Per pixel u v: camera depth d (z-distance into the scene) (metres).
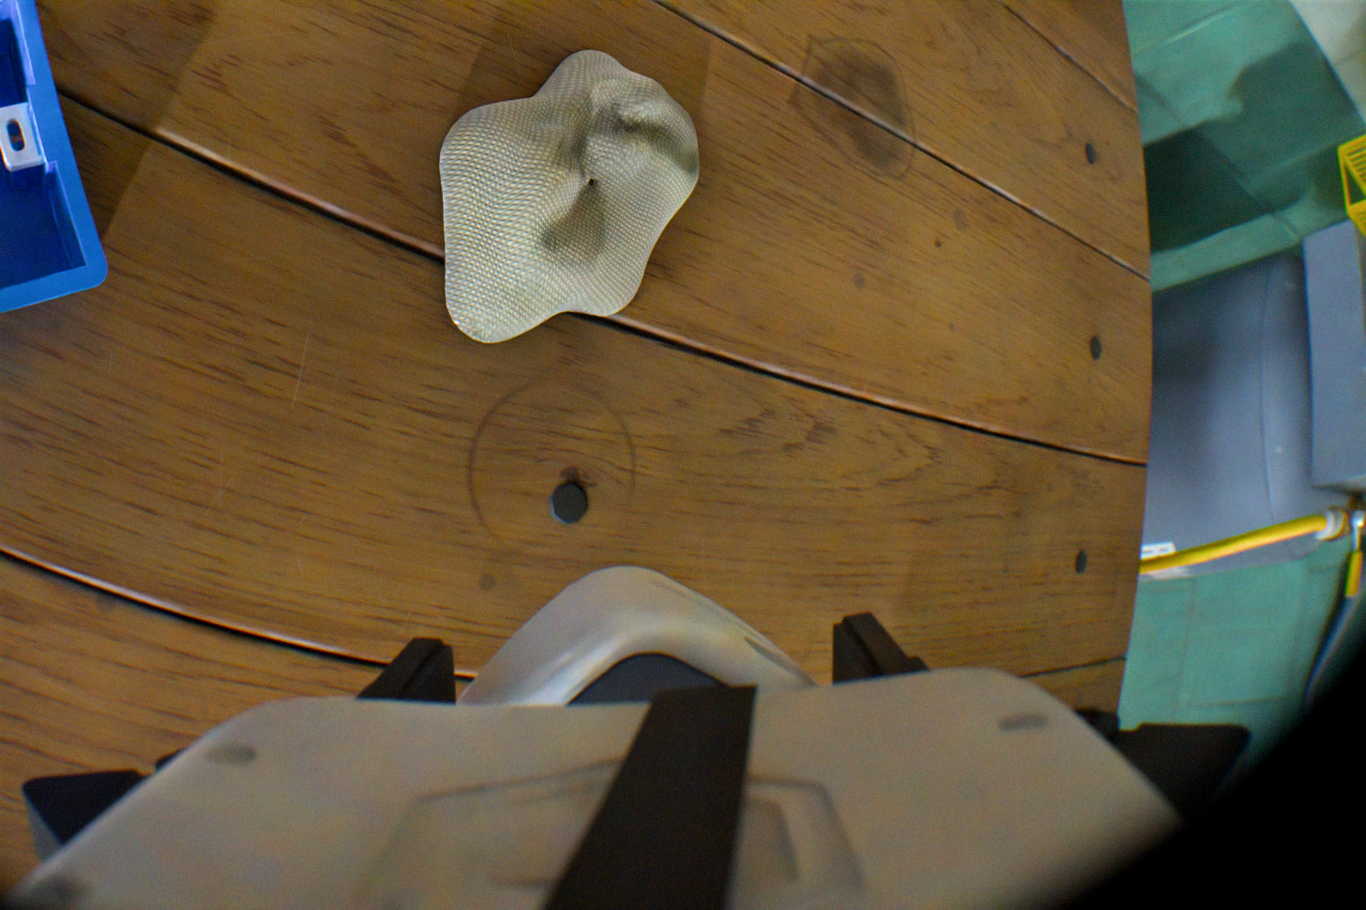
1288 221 1.034
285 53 0.308
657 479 0.311
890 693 0.079
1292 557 0.582
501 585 0.267
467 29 0.349
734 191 0.383
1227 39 0.763
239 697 0.211
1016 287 0.463
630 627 0.128
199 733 0.199
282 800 0.062
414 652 0.139
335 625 0.236
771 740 0.072
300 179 0.293
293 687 0.220
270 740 0.076
